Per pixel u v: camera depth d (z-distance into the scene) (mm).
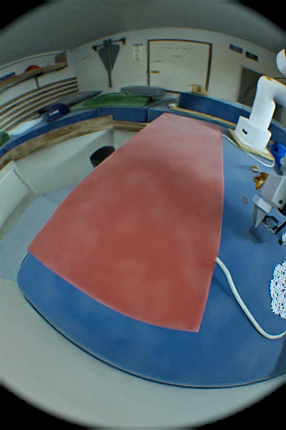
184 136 399
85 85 1209
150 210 226
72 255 177
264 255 164
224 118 541
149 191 251
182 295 145
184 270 165
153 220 214
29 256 173
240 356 75
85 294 147
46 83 855
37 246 180
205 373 71
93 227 206
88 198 242
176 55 673
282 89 160
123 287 153
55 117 654
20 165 745
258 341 81
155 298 145
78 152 879
